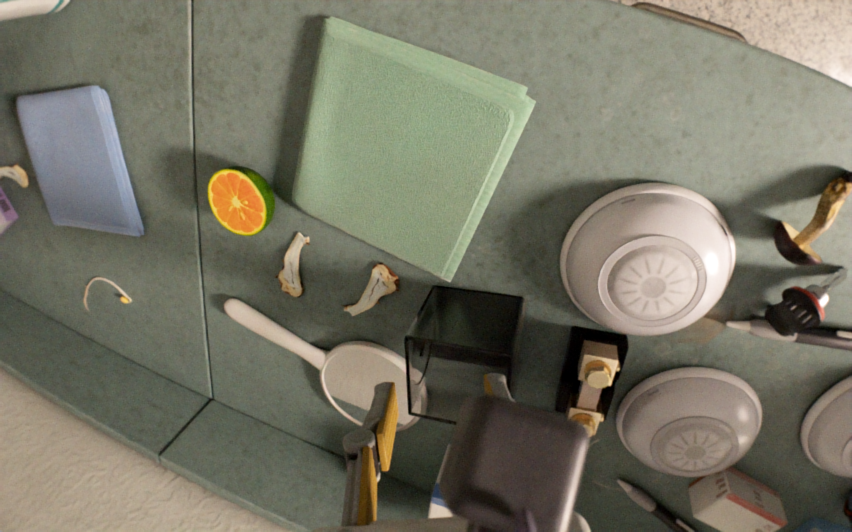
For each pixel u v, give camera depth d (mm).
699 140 269
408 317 403
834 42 813
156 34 347
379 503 490
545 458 82
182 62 352
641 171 288
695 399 326
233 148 376
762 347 316
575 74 274
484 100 290
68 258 526
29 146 440
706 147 269
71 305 574
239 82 346
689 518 416
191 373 550
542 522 78
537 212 323
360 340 434
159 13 337
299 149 357
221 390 546
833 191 244
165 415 525
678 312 291
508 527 78
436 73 292
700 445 329
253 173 355
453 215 335
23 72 411
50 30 377
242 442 518
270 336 454
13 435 464
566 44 268
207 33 334
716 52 244
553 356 376
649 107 269
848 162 244
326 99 321
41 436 475
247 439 523
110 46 365
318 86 316
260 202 356
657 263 277
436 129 309
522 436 83
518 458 82
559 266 337
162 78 365
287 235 401
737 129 258
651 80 262
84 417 499
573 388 367
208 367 534
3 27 393
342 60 305
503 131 296
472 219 332
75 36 371
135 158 415
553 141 297
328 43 301
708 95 255
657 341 340
